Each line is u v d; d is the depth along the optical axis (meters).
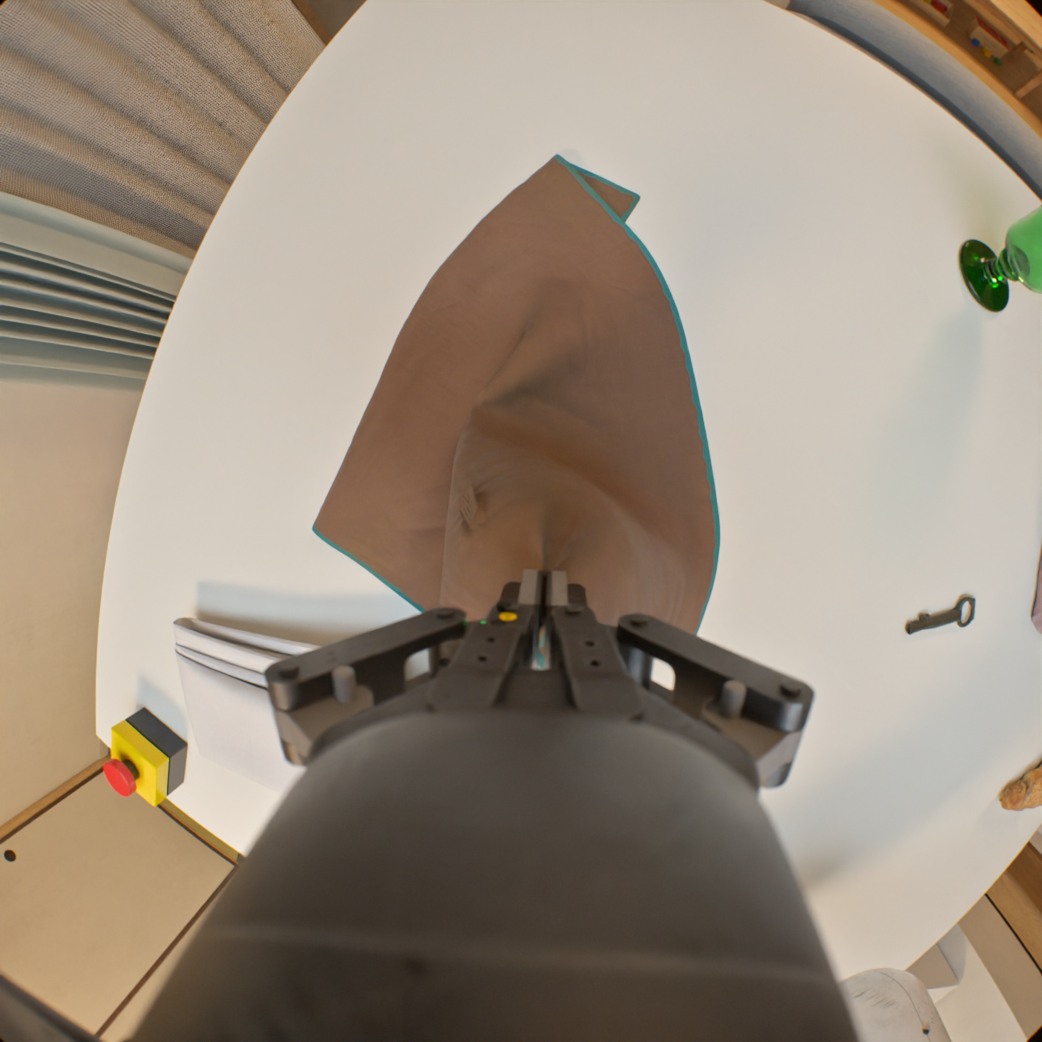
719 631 0.317
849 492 0.293
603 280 0.293
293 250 0.317
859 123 0.245
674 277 0.290
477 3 0.266
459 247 0.289
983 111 0.326
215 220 0.321
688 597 0.292
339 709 0.099
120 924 0.992
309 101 0.297
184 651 0.333
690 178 0.277
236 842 0.409
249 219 0.317
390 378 0.302
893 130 0.240
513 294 0.301
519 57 0.274
